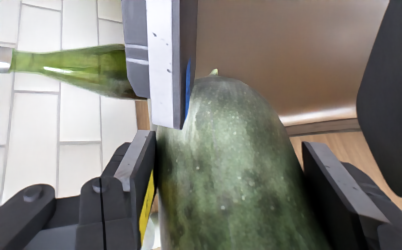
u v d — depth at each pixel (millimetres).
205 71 299
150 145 124
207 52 301
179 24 61
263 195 102
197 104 121
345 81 206
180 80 68
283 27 245
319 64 219
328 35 218
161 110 73
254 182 104
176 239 106
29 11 578
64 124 528
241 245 95
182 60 68
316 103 217
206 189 105
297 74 230
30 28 565
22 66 529
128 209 98
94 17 652
